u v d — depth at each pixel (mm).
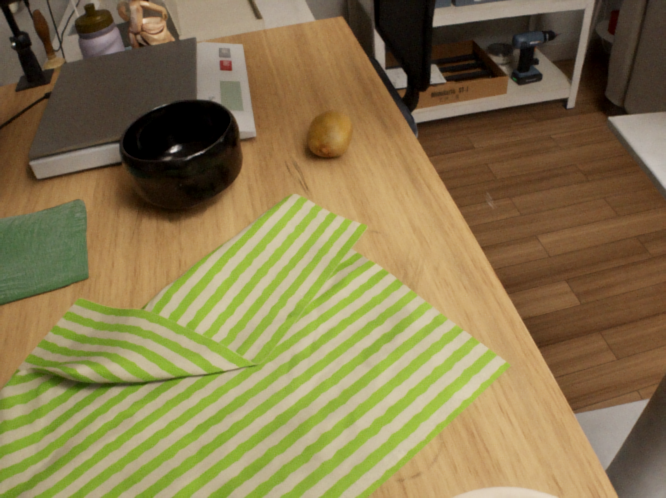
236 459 394
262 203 588
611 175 1929
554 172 1954
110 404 429
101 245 559
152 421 417
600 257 1666
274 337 465
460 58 2277
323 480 380
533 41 2058
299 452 395
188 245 551
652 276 1602
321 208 567
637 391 1350
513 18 2337
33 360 462
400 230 548
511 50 2282
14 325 492
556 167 1973
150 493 378
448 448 393
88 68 755
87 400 433
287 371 443
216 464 392
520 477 375
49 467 394
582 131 2119
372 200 581
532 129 2141
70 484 384
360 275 504
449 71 2225
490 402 416
